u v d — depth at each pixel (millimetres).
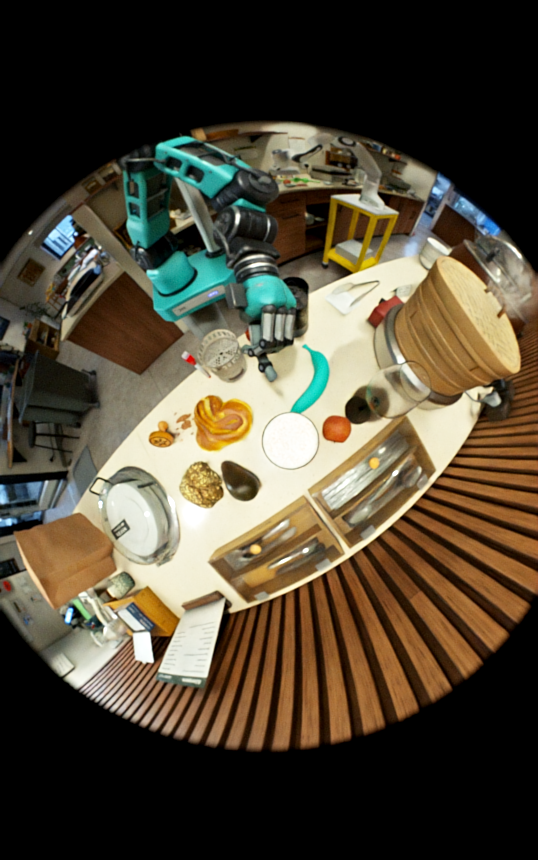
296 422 280
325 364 392
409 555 258
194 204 229
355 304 416
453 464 356
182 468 454
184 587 438
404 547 287
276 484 425
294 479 421
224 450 443
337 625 226
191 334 1444
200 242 844
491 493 175
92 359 1628
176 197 443
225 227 140
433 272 145
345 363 421
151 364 1478
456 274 115
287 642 228
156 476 463
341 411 417
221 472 411
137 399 1474
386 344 337
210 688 129
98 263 588
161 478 462
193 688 122
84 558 326
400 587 207
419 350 262
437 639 67
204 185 86
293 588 403
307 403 394
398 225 994
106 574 412
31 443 931
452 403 303
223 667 194
